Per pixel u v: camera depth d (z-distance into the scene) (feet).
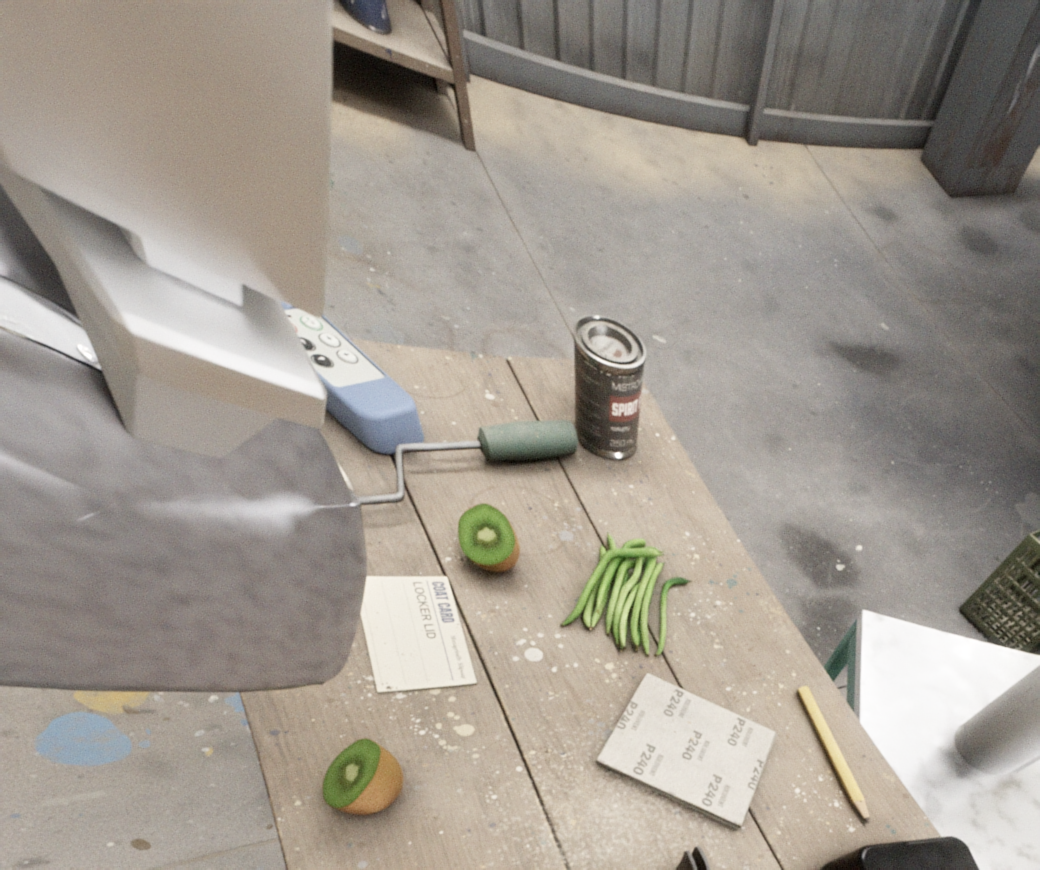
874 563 7.050
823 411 8.375
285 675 0.718
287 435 0.553
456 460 1.705
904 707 2.242
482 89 9.455
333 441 1.608
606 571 1.574
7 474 0.480
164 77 0.288
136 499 0.521
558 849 1.207
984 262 11.528
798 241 10.354
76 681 0.603
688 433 7.396
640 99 10.389
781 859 1.323
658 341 8.134
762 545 6.730
